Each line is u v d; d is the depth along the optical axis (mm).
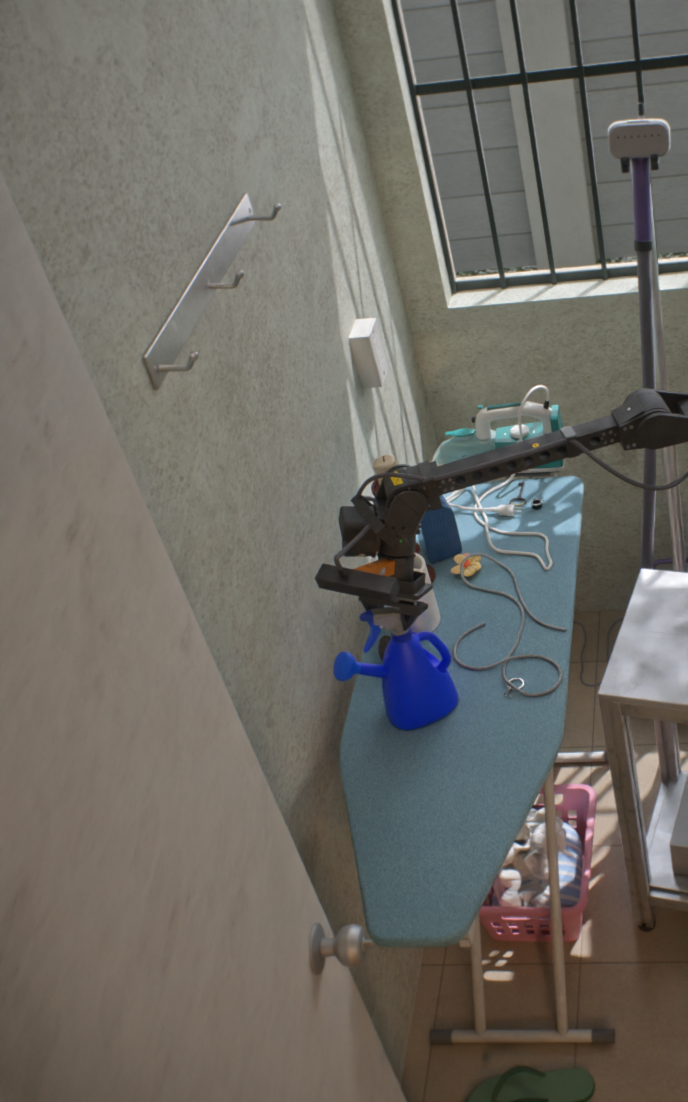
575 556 2332
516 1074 2427
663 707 2162
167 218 1628
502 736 2001
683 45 4872
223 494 1756
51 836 948
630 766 2309
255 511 1873
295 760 1978
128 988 1048
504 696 2070
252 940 1352
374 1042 1801
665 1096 2368
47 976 921
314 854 2039
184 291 1660
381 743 2024
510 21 4799
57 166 1357
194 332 1691
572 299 2839
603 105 5047
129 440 1485
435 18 4870
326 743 2133
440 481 1851
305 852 1997
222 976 1257
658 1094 2373
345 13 2461
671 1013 2498
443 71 5002
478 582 2309
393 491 1822
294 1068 1444
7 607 919
